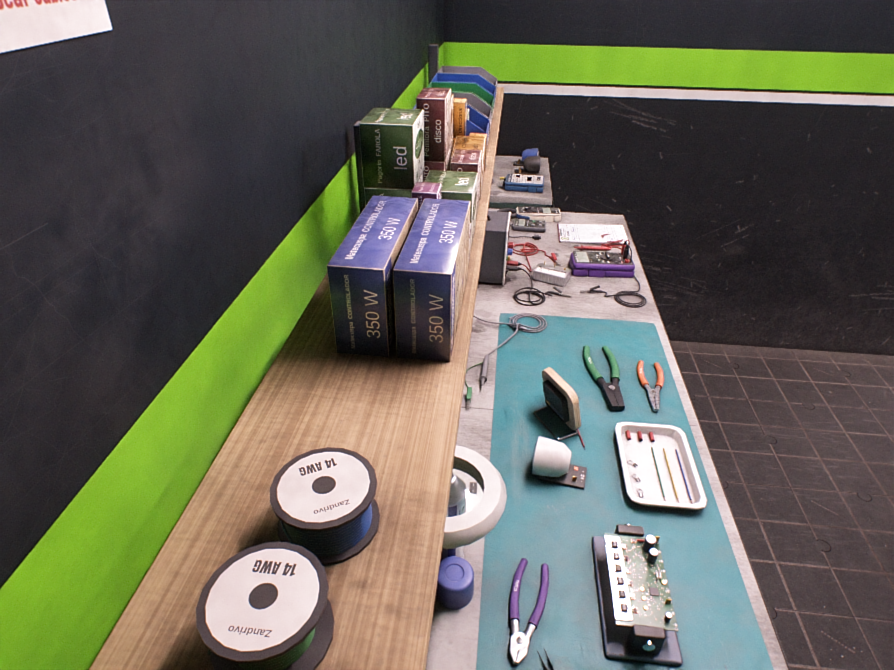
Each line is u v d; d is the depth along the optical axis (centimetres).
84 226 40.1
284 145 74.7
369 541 44.5
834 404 254.0
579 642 79.6
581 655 78.1
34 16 34.5
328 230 95.8
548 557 90.6
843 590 180.5
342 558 43.3
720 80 226.8
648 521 96.4
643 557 85.6
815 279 267.4
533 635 80.3
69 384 39.8
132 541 48.1
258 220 68.4
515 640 78.7
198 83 53.4
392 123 78.7
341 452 46.9
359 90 109.2
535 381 126.9
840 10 210.2
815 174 242.1
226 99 58.8
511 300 156.0
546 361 133.1
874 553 191.8
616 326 145.6
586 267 165.8
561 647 79.0
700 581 87.4
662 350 137.3
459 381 61.4
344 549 43.8
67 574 40.8
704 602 84.6
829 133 232.9
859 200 245.9
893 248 255.5
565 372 129.7
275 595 36.6
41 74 35.6
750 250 263.2
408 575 42.5
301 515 41.7
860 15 210.3
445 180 86.6
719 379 267.8
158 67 47.2
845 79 221.9
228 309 62.3
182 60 50.6
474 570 88.8
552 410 115.4
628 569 83.5
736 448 231.1
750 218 255.2
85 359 41.2
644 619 77.7
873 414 248.8
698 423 116.7
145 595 41.0
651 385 126.2
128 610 40.1
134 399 47.1
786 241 259.1
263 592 36.7
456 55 232.2
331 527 41.0
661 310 284.9
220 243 59.6
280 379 61.3
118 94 42.7
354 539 43.9
